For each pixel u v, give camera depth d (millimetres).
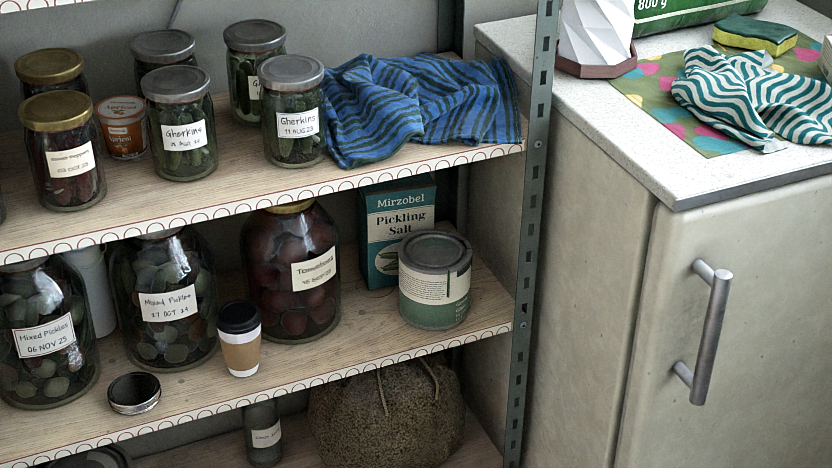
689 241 1330
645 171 1337
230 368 1568
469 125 1487
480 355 1999
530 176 1541
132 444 1920
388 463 1805
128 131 1420
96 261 1580
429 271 1604
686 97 1451
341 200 1822
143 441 1927
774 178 1335
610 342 1521
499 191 1758
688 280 1369
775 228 1385
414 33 1707
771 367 1548
